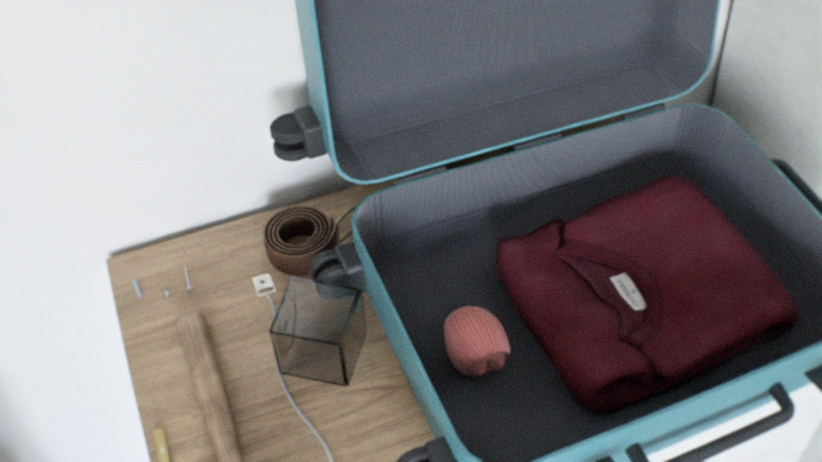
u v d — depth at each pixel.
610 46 1.185
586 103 1.136
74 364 1.271
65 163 1.038
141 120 1.040
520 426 0.951
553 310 1.005
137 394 0.998
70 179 1.056
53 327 1.207
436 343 1.028
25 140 0.996
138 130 1.048
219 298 1.091
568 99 1.145
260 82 1.068
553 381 0.988
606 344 0.957
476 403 0.972
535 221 1.150
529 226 1.145
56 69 0.952
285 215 1.133
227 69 1.038
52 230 1.096
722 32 1.296
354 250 1.027
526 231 1.141
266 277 1.109
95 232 1.125
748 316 0.959
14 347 1.204
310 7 0.884
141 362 1.028
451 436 0.833
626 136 1.140
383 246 1.107
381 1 1.026
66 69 0.957
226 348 1.040
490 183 1.106
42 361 1.242
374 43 1.057
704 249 1.041
